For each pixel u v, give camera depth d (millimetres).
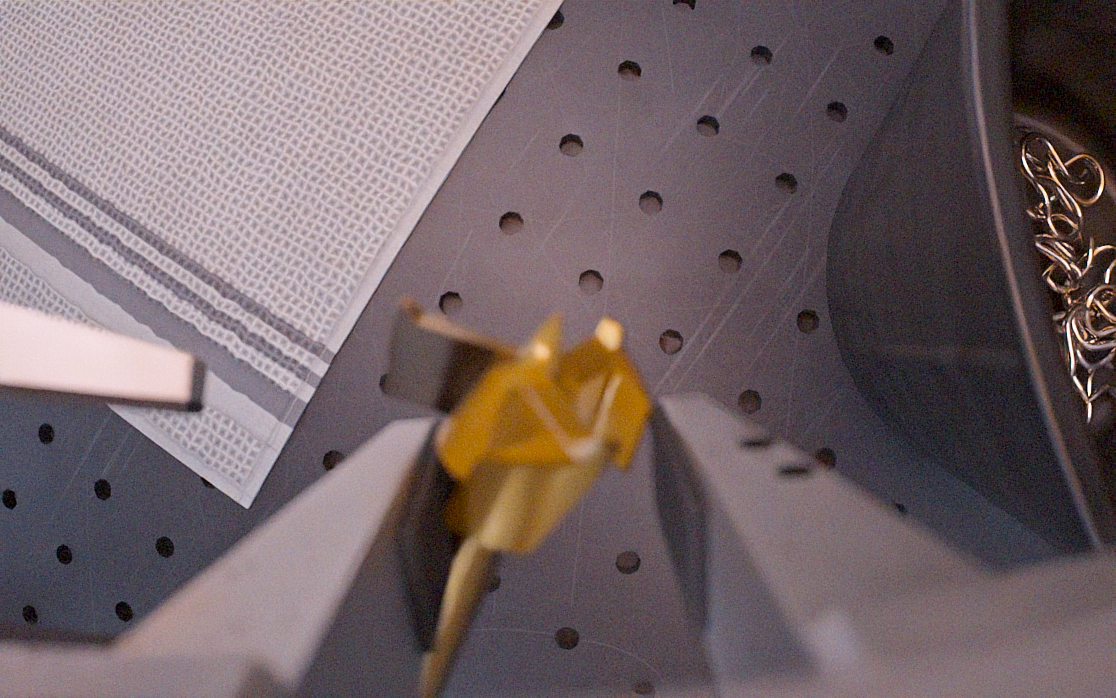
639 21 409
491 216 409
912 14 403
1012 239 138
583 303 406
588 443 80
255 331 409
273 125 412
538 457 80
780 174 404
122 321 413
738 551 64
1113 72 331
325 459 413
